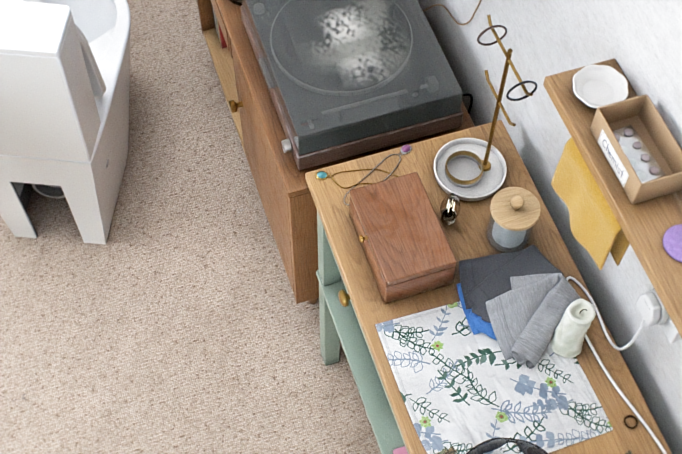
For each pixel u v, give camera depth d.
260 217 2.780
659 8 1.400
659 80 1.452
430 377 1.712
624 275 1.740
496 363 1.726
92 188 2.500
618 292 1.782
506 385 1.706
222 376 2.548
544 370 1.720
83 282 2.677
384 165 1.927
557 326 1.710
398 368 1.720
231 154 2.883
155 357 2.572
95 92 2.462
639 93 1.518
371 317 1.768
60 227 2.760
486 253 1.833
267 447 2.457
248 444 2.461
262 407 2.508
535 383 1.708
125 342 2.592
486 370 1.719
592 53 1.629
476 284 1.785
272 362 2.568
